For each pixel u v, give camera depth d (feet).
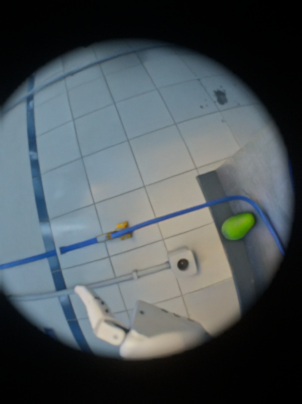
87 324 1.509
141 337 0.274
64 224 1.730
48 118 2.028
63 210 1.760
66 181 1.816
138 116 1.839
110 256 1.613
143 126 1.807
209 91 1.784
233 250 1.388
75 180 1.802
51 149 1.925
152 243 1.581
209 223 1.540
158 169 1.696
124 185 1.715
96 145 1.844
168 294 1.469
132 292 1.516
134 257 1.574
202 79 1.829
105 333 0.311
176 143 1.720
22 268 1.710
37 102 2.128
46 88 2.162
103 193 1.731
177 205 1.606
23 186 1.892
